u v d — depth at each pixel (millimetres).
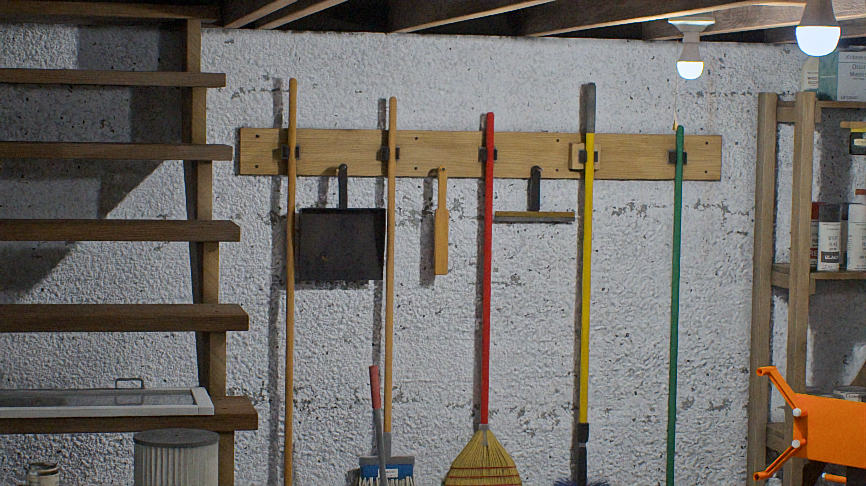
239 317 4177
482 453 5517
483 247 5539
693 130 5648
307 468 5488
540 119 5547
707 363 5715
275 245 5415
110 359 5347
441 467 5571
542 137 5529
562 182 5580
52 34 5244
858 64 5448
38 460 5322
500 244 5549
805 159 5335
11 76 4721
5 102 5230
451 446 5569
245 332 5425
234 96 5359
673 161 5586
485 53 5498
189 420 3936
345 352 5489
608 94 5585
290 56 5384
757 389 5675
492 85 5511
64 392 4118
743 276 5714
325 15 5501
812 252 5579
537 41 5527
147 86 5308
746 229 5703
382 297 5494
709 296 5696
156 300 5363
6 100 5230
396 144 5442
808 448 4711
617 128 5599
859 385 5812
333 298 5466
